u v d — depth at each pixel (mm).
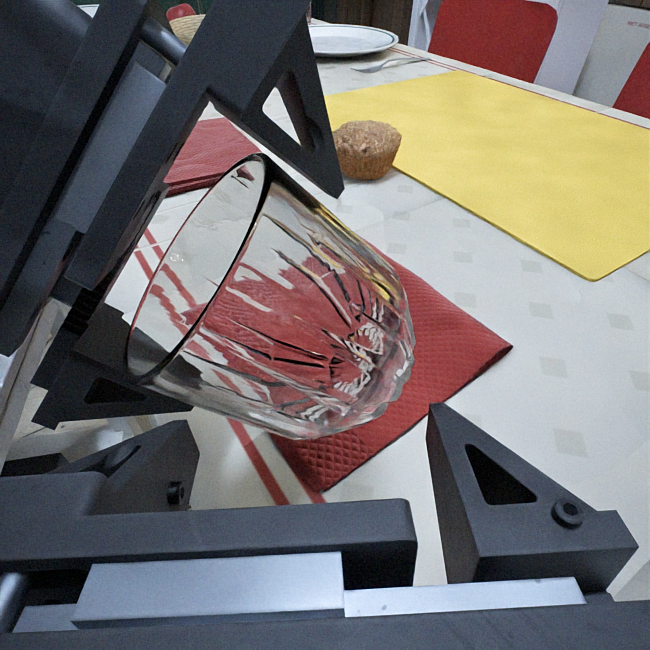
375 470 222
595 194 433
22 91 88
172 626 56
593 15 1552
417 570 188
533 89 698
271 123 106
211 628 56
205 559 66
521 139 536
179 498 106
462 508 94
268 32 89
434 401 251
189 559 66
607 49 1820
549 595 62
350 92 669
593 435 237
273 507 69
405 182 455
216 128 533
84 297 149
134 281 333
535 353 281
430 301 297
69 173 98
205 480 217
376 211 410
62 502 73
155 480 100
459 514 97
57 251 106
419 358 271
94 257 101
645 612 53
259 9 88
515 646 51
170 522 68
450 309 292
